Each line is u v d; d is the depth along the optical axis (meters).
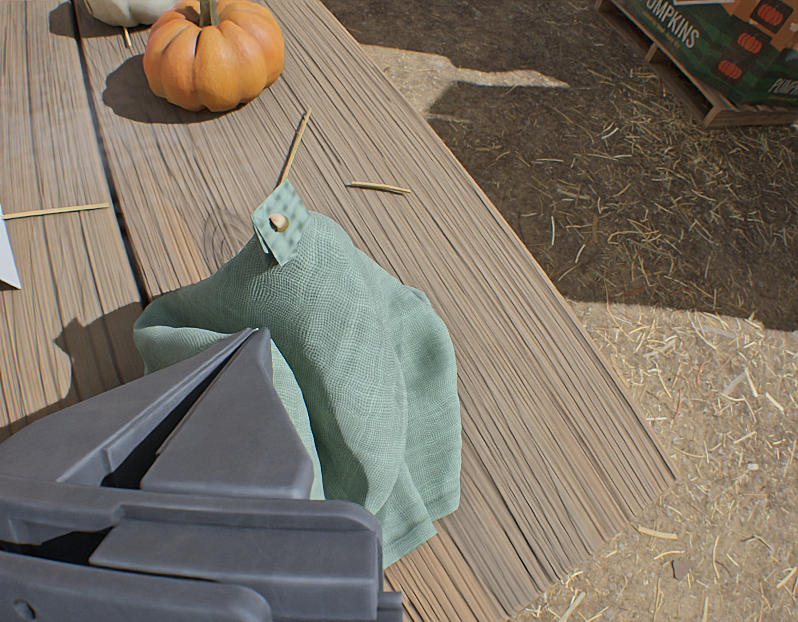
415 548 0.195
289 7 0.360
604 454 0.227
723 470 1.210
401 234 0.267
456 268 0.263
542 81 1.882
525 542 0.202
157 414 0.074
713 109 1.895
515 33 2.042
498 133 1.665
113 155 0.262
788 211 1.843
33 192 0.241
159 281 0.230
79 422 0.066
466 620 0.183
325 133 0.294
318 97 0.309
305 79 0.316
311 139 0.290
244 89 0.272
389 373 0.162
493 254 0.271
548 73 1.922
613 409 0.239
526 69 1.904
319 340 0.147
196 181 0.262
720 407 1.303
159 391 0.080
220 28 0.250
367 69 0.332
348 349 0.149
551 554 0.201
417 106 1.661
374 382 0.156
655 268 1.503
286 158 0.279
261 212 0.127
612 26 2.269
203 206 0.255
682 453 1.215
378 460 0.164
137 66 0.302
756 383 1.368
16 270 0.218
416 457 0.210
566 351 0.250
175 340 0.148
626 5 2.150
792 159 2.079
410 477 0.202
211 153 0.273
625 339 1.352
